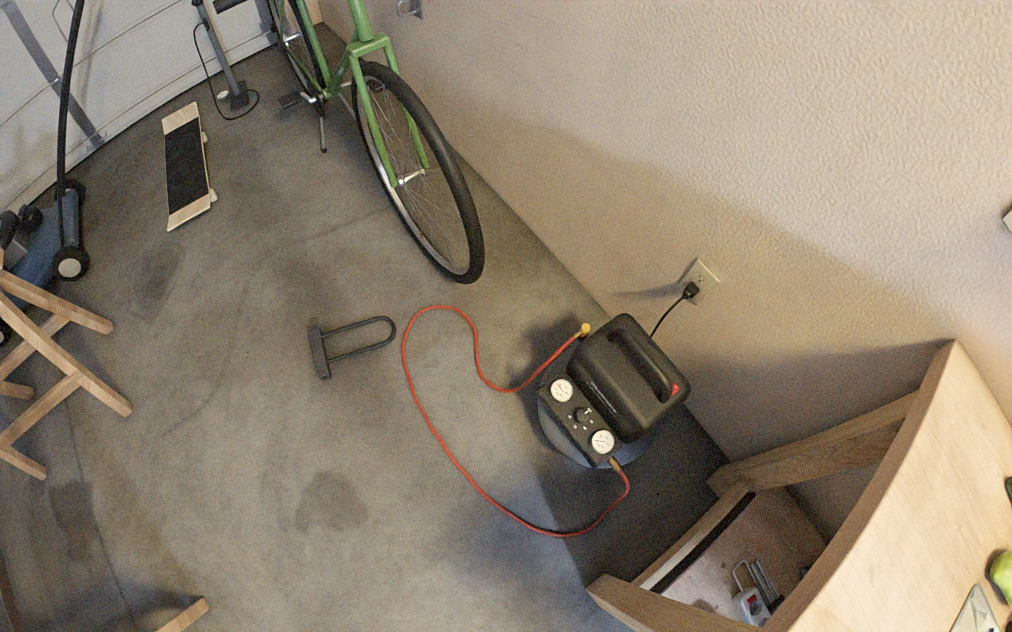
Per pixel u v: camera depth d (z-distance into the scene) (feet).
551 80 3.339
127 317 4.573
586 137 3.405
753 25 1.706
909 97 1.219
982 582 0.892
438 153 3.001
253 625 3.159
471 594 3.438
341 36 7.082
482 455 4.024
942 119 1.125
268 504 3.727
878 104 1.375
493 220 5.213
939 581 0.951
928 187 1.332
